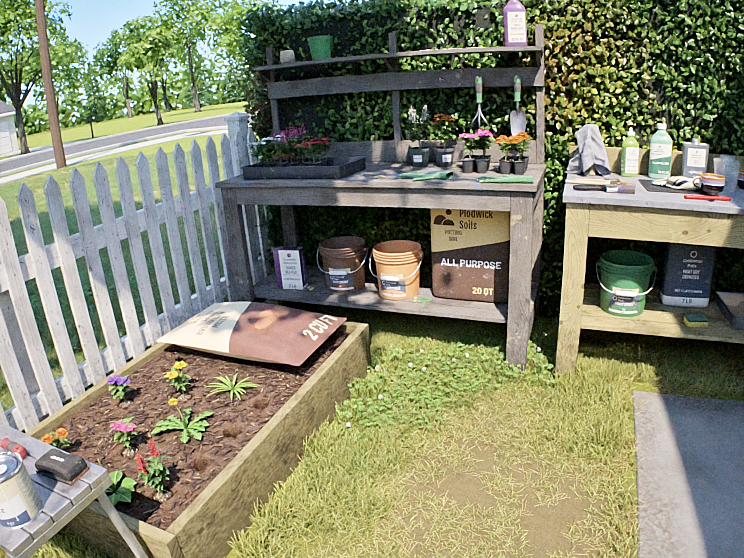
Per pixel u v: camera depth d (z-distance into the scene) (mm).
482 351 2471
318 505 1617
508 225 2321
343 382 2174
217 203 2764
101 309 2099
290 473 1810
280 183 2412
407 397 2170
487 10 2381
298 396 1857
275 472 1714
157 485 1409
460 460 1833
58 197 1845
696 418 1880
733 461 1620
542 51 2239
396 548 1450
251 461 1576
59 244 1873
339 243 2827
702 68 2086
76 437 1708
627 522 1467
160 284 2424
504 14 2196
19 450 1128
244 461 1541
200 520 1353
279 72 2905
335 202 2365
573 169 2358
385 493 1702
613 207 1904
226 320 2223
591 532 1454
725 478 1552
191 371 2131
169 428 1707
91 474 1097
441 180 2176
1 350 1660
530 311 2360
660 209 1837
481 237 2374
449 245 2446
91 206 6906
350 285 2696
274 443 1697
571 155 2408
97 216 6062
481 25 2419
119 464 1575
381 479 1771
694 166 2119
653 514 1469
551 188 2562
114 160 13300
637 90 2257
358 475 1780
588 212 1949
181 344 2184
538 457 1806
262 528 1509
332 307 3104
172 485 1485
